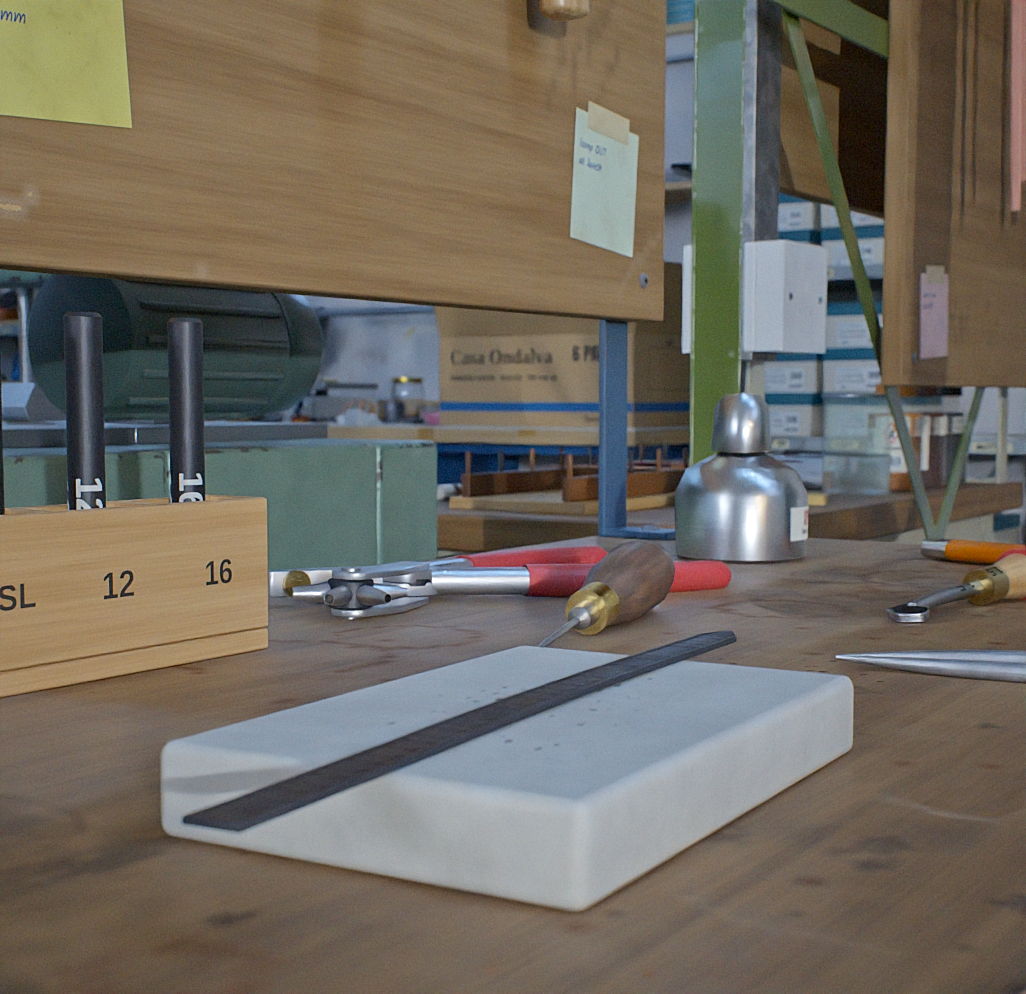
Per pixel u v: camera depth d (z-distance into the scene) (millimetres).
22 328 1166
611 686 387
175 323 543
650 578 631
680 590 734
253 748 319
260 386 1049
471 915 277
